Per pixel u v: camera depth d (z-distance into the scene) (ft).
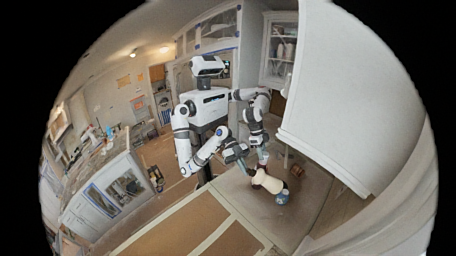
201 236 1.849
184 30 2.475
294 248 1.682
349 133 0.580
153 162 7.144
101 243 3.131
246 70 3.064
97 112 4.193
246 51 2.477
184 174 2.153
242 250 1.716
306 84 0.617
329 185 2.566
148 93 7.237
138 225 4.389
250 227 1.924
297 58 0.517
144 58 4.483
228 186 2.440
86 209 2.343
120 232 3.922
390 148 0.342
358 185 0.675
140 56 4.032
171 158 7.410
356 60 0.220
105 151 3.082
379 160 0.454
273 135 3.845
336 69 0.382
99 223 3.133
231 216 2.036
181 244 1.721
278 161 2.998
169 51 5.518
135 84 5.702
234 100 2.563
